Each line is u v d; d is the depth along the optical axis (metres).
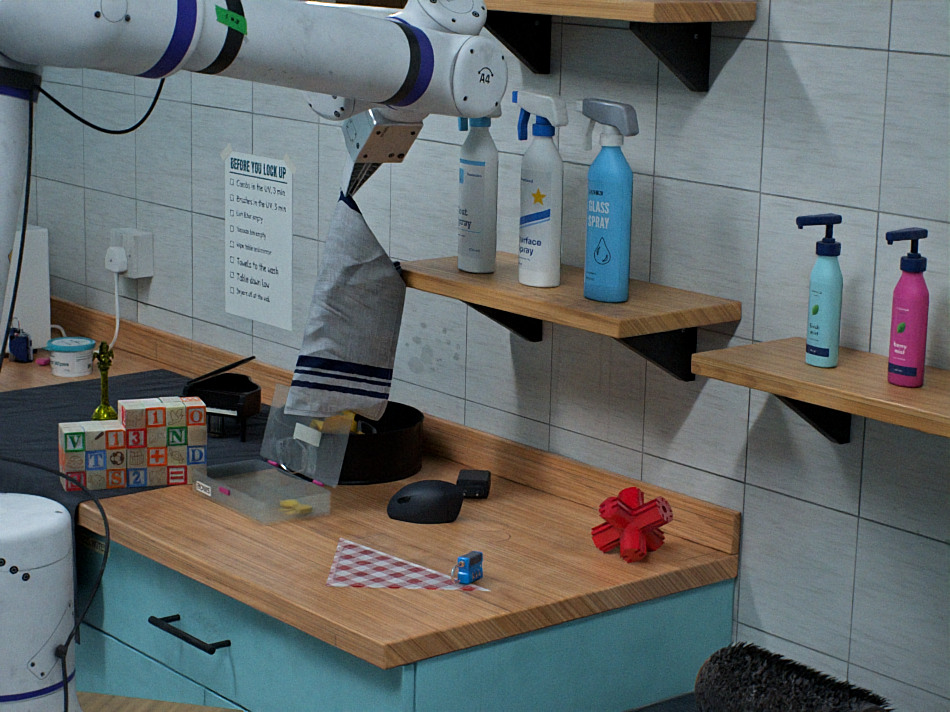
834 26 2.616
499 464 3.208
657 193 2.897
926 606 2.616
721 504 2.875
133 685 3.035
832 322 2.517
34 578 2.061
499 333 3.199
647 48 2.876
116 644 3.059
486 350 3.229
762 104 2.726
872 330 2.629
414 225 3.330
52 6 2.051
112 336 4.087
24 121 2.194
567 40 3.000
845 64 2.610
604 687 2.740
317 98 2.601
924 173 2.535
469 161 2.934
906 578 2.636
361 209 3.434
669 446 2.941
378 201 3.396
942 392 2.417
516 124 3.109
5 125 2.171
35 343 3.991
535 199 2.837
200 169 3.800
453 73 2.475
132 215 4.008
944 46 2.489
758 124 2.735
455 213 3.246
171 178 3.881
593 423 3.058
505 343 3.191
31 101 2.179
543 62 3.023
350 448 3.135
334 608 2.594
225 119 3.716
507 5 2.803
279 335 3.667
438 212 3.278
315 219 3.539
